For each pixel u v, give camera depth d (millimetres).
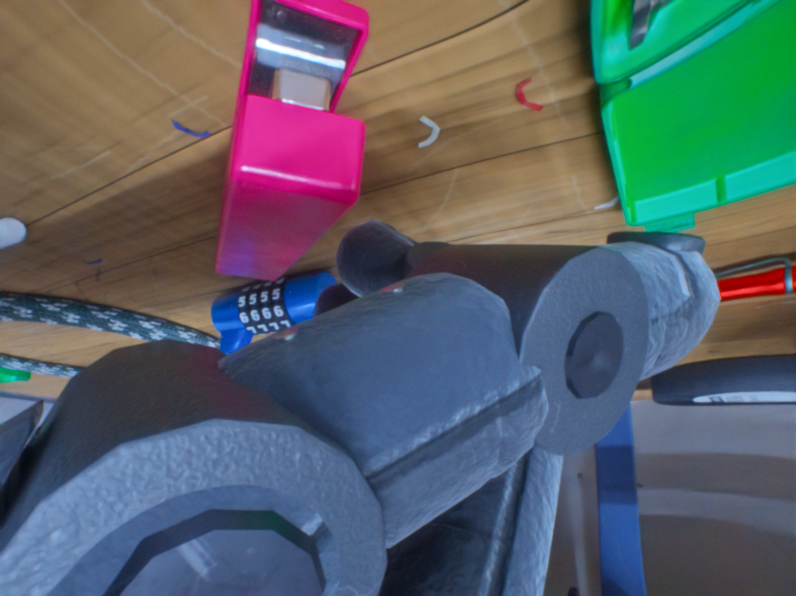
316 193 80
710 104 107
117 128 119
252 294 213
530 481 50
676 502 559
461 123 117
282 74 82
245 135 74
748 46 97
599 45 81
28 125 119
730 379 351
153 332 293
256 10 81
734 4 81
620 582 395
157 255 199
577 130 117
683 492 557
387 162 134
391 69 100
